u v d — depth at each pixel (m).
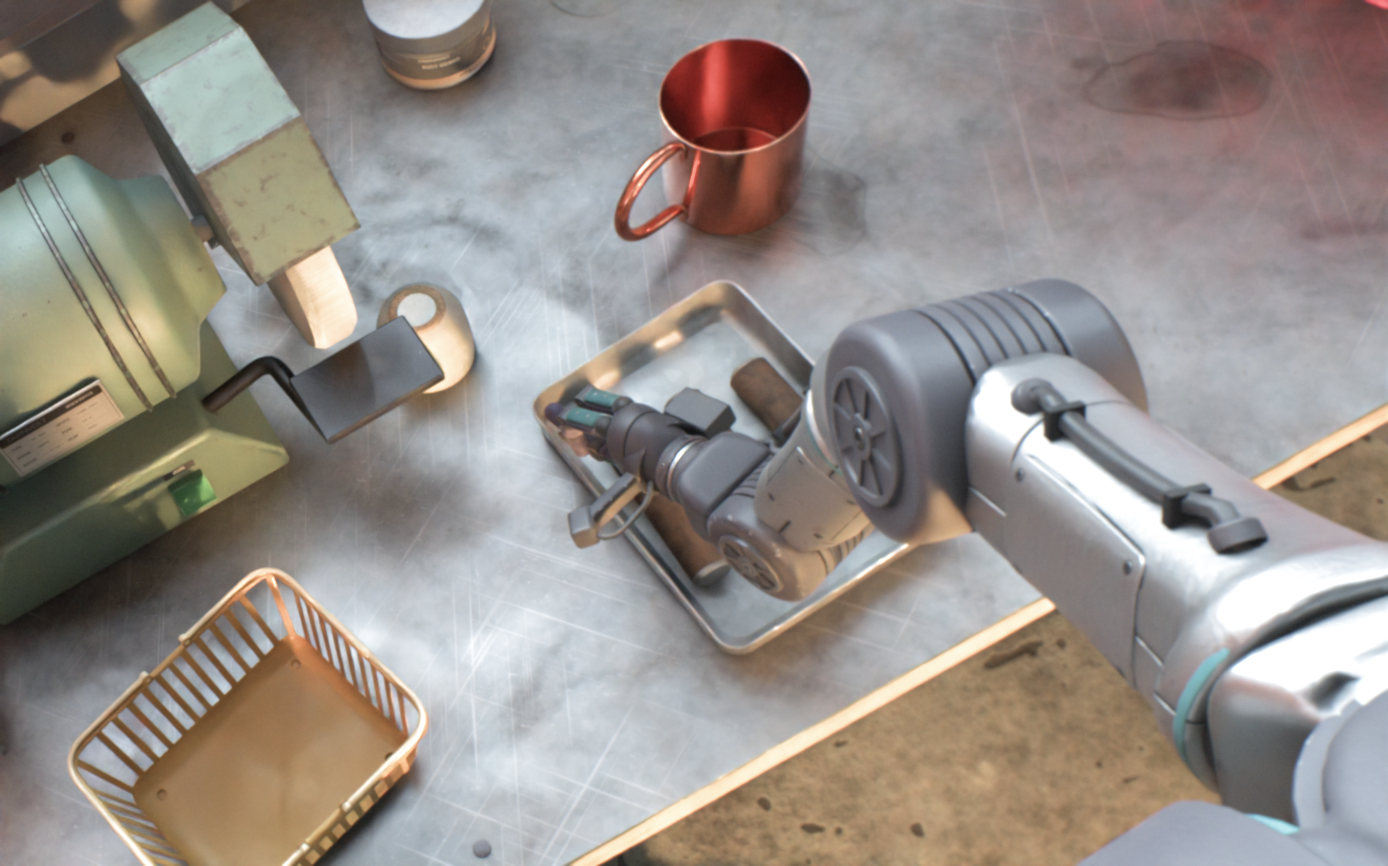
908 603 0.868
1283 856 0.330
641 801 0.861
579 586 0.927
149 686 0.978
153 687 0.977
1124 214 0.935
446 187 1.085
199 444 0.955
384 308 0.991
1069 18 1.006
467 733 0.906
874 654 0.861
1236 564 0.406
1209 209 0.921
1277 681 0.376
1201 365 0.881
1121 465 0.451
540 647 0.917
